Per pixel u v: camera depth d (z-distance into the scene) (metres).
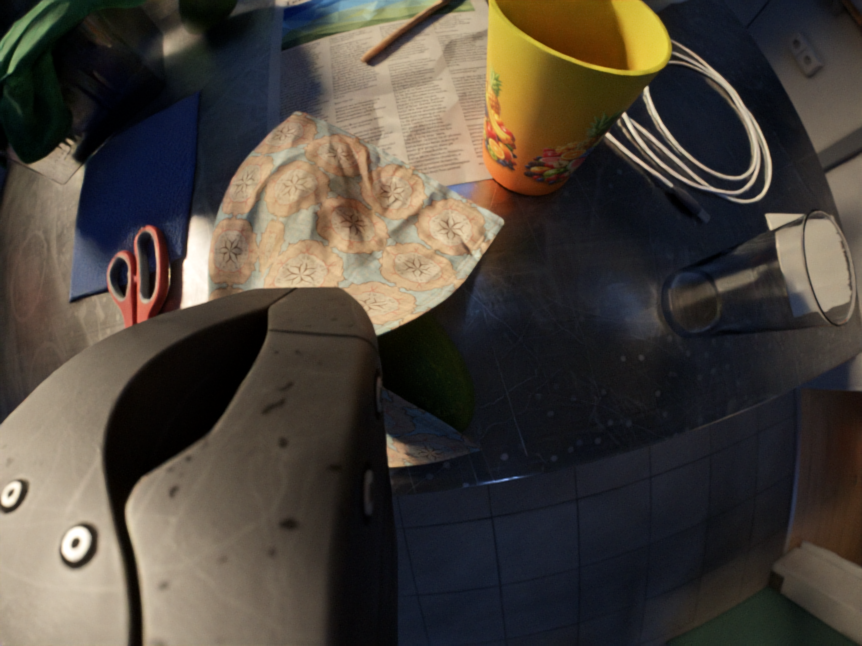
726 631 0.815
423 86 0.231
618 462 1.052
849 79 0.419
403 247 0.198
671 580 0.985
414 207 0.218
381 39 0.238
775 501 0.988
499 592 1.019
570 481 1.053
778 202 0.214
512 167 0.190
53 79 0.132
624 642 0.960
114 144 0.241
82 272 0.227
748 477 1.013
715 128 0.223
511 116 0.146
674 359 0.206
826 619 0.493
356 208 0.198
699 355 0.206
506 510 1.052
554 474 1.058
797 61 0.602
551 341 0.211
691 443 1.044
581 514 1.039
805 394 1.029
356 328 0.060
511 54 0.109
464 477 0.205
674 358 0.206
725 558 0.977
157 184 0.232
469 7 0.240
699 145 0.221
